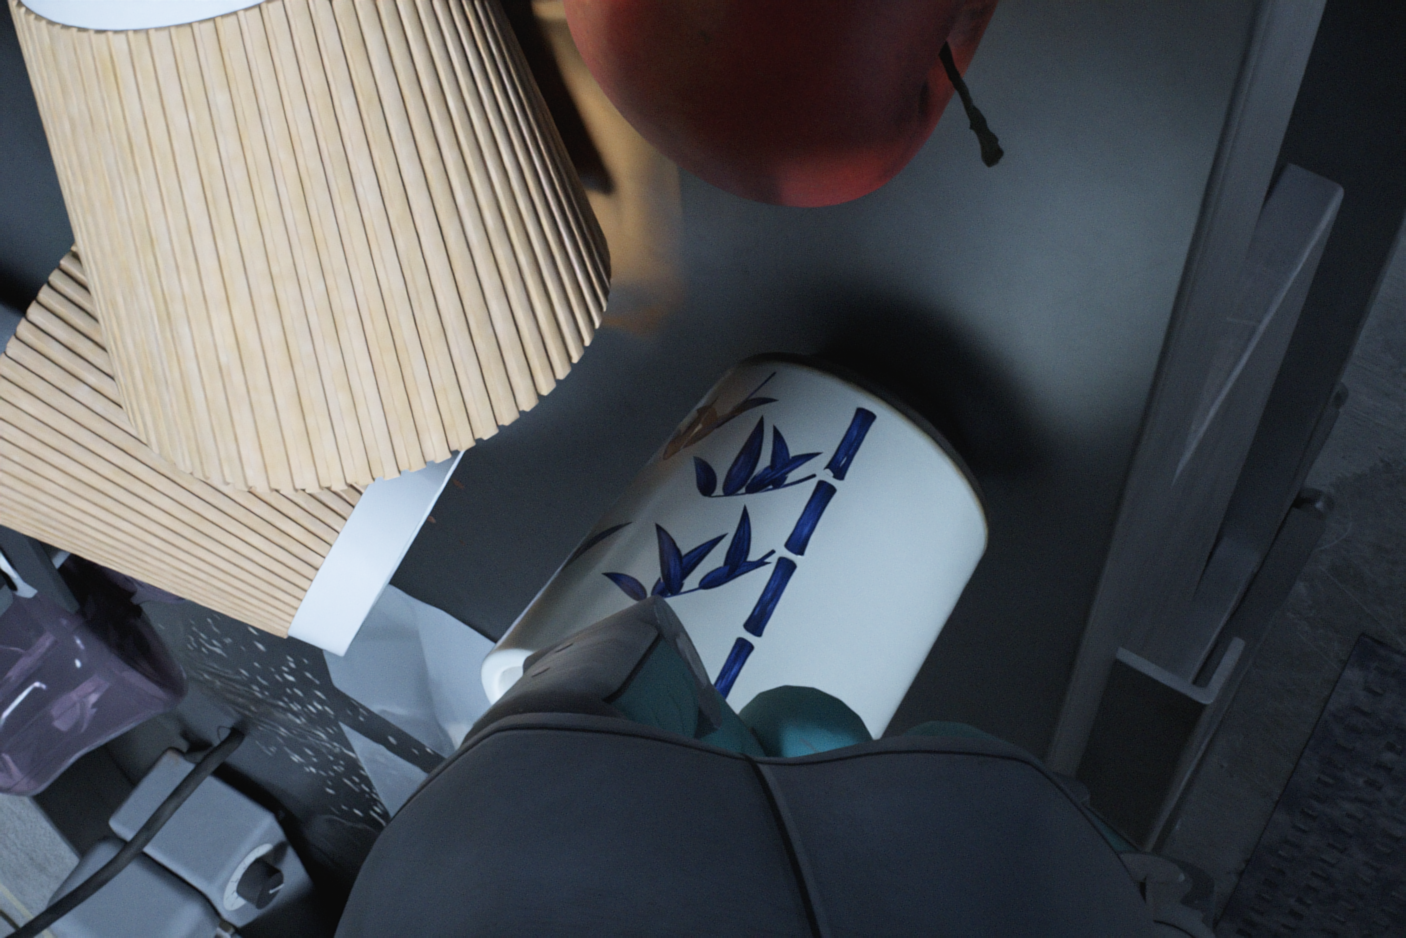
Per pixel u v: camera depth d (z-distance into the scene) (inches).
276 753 41.00
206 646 37.32
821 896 6.09
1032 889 6.18
